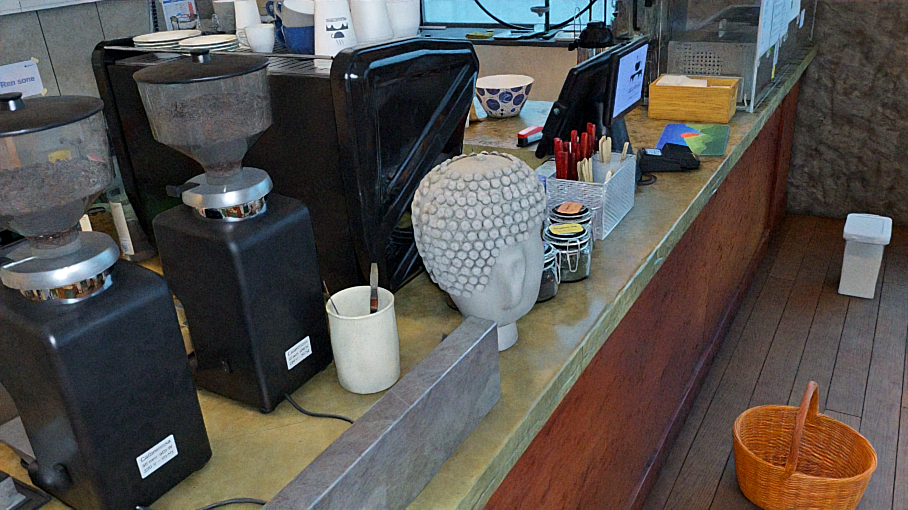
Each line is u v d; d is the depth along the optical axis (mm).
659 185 2162
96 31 3578
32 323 916
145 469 1050
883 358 3037
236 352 1230
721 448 2607
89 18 3537
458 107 1623
